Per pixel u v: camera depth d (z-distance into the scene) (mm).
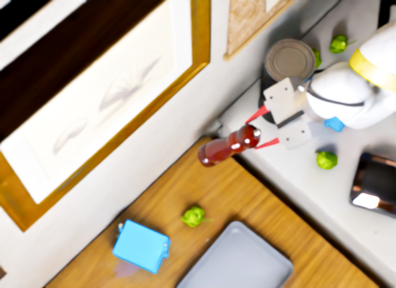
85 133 1117
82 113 1063
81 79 990
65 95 986
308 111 1270
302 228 1537
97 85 1038
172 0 1035
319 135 1308
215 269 1504
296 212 1674
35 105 566
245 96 1637
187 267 1507
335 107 1242
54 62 580
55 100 975
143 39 1051
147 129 1348
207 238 1531
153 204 1561
